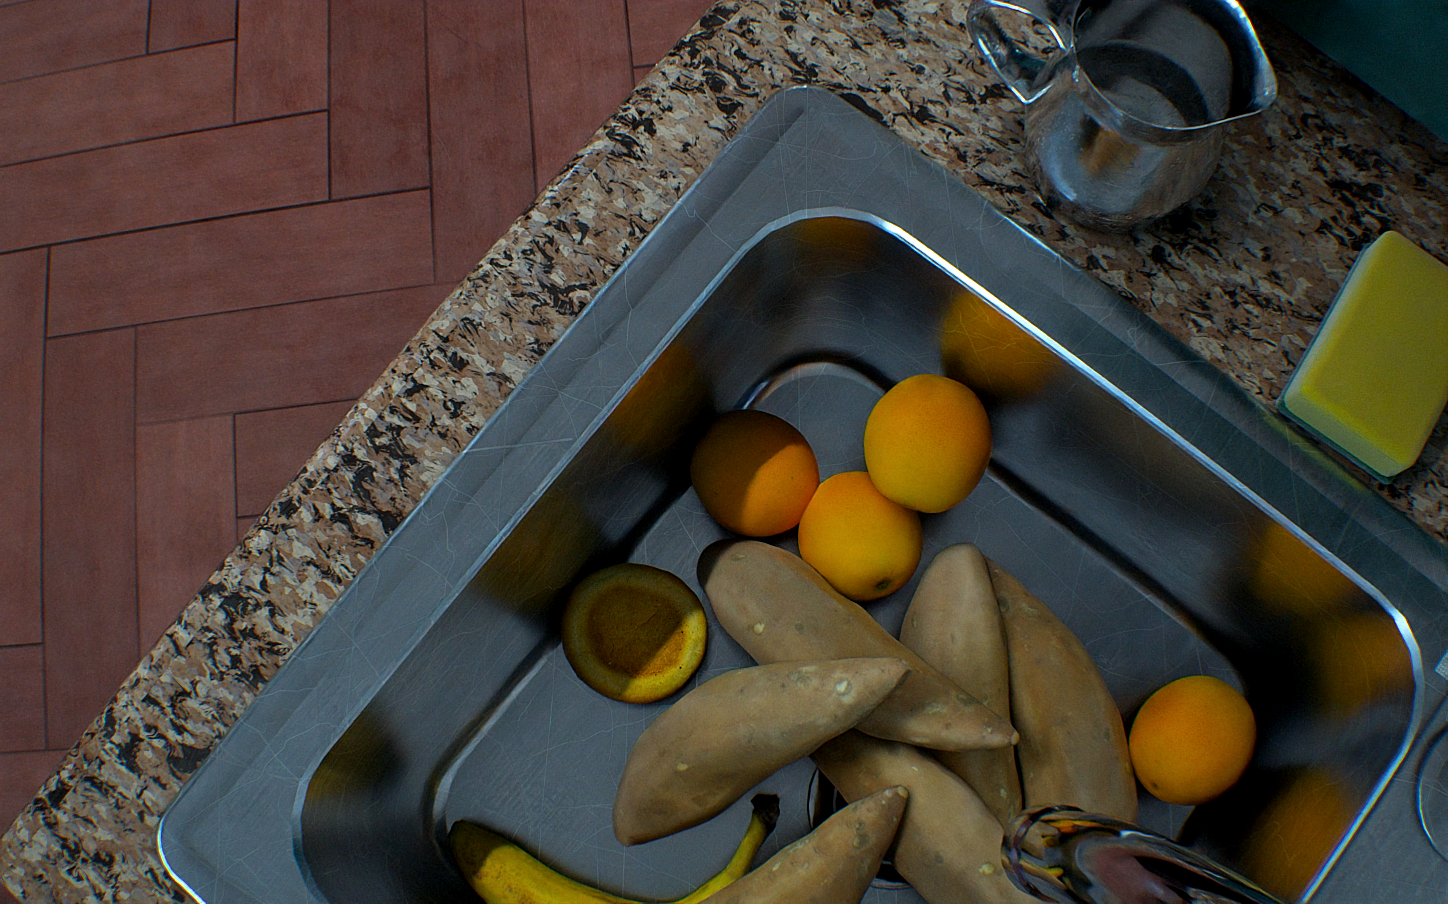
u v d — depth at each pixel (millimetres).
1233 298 605
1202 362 595
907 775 652
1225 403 590
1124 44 608
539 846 727
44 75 1710
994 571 718
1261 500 581
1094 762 674
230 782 572
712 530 764
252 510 1554
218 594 596
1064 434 666
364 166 1650
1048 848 306
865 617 675
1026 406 670
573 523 661
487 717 742
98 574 1544
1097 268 612
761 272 653
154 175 1664
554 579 692
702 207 623
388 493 602
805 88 635
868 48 643
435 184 1639
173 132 1677
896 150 625
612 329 612
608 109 1652
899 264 641
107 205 1658
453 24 1692
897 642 671
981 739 642
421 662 605
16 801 1484
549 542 649
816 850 635
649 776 680
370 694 581
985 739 642
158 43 1711
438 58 1681
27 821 576
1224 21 538
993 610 687
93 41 1718
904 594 751
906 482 675
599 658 711
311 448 1568
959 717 644
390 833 672
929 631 684
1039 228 617
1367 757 578
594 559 728
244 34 1706
